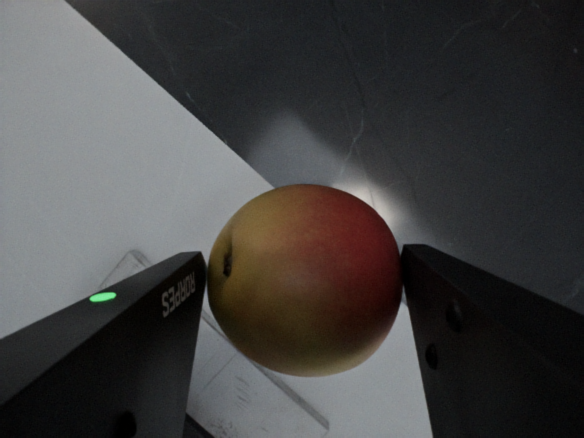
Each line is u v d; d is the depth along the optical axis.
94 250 0.338
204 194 0.329
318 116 0.318
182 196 0.330
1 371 0.050
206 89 0.322
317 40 0.314
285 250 0.103
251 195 0.326
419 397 0.328
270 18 0.316
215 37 0.319
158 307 0.088
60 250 0.340
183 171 0.328
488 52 0.307
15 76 0.333
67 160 0.334
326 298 0.101
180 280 0.104
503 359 0.058
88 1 0.324
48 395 0.050
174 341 0.097
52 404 0.051
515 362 0.055
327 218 0.108
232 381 0.323
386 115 0.315
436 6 0.307
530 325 0.058
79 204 0.336
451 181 0.315
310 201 0.113
